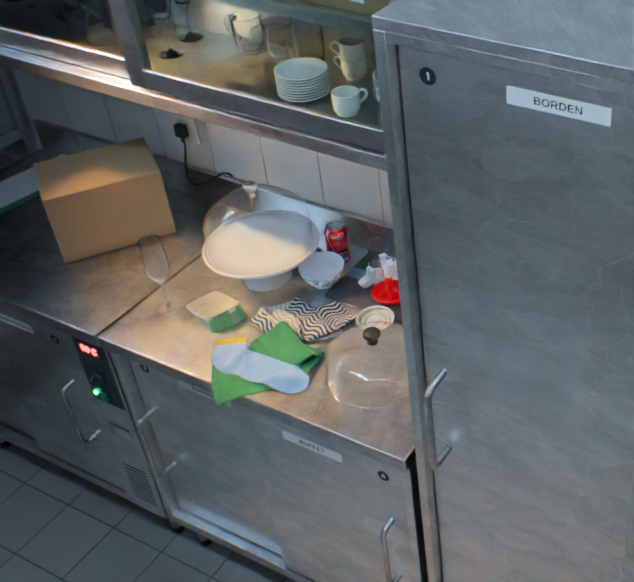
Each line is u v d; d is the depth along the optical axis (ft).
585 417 5.439
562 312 5.061
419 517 6.819
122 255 8.218
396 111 4.754
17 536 9.170
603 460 5.575
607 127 4.285
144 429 8.005
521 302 5.163
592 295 4.893
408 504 6.672
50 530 9.232
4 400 9.239
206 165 8.824
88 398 8.161
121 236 8.247
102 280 7.916
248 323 7.464
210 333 7.359
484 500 6.373
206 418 7.542
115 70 6.933
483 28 4.319
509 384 5.590
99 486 9.692
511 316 5.261
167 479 8.465
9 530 9.228
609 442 5.462
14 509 9.440
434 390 5.691
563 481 5.861
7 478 9.770
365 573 7.576
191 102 6.658
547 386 5.444
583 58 4.046
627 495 5.650
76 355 7.784
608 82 4.051
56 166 8.172
